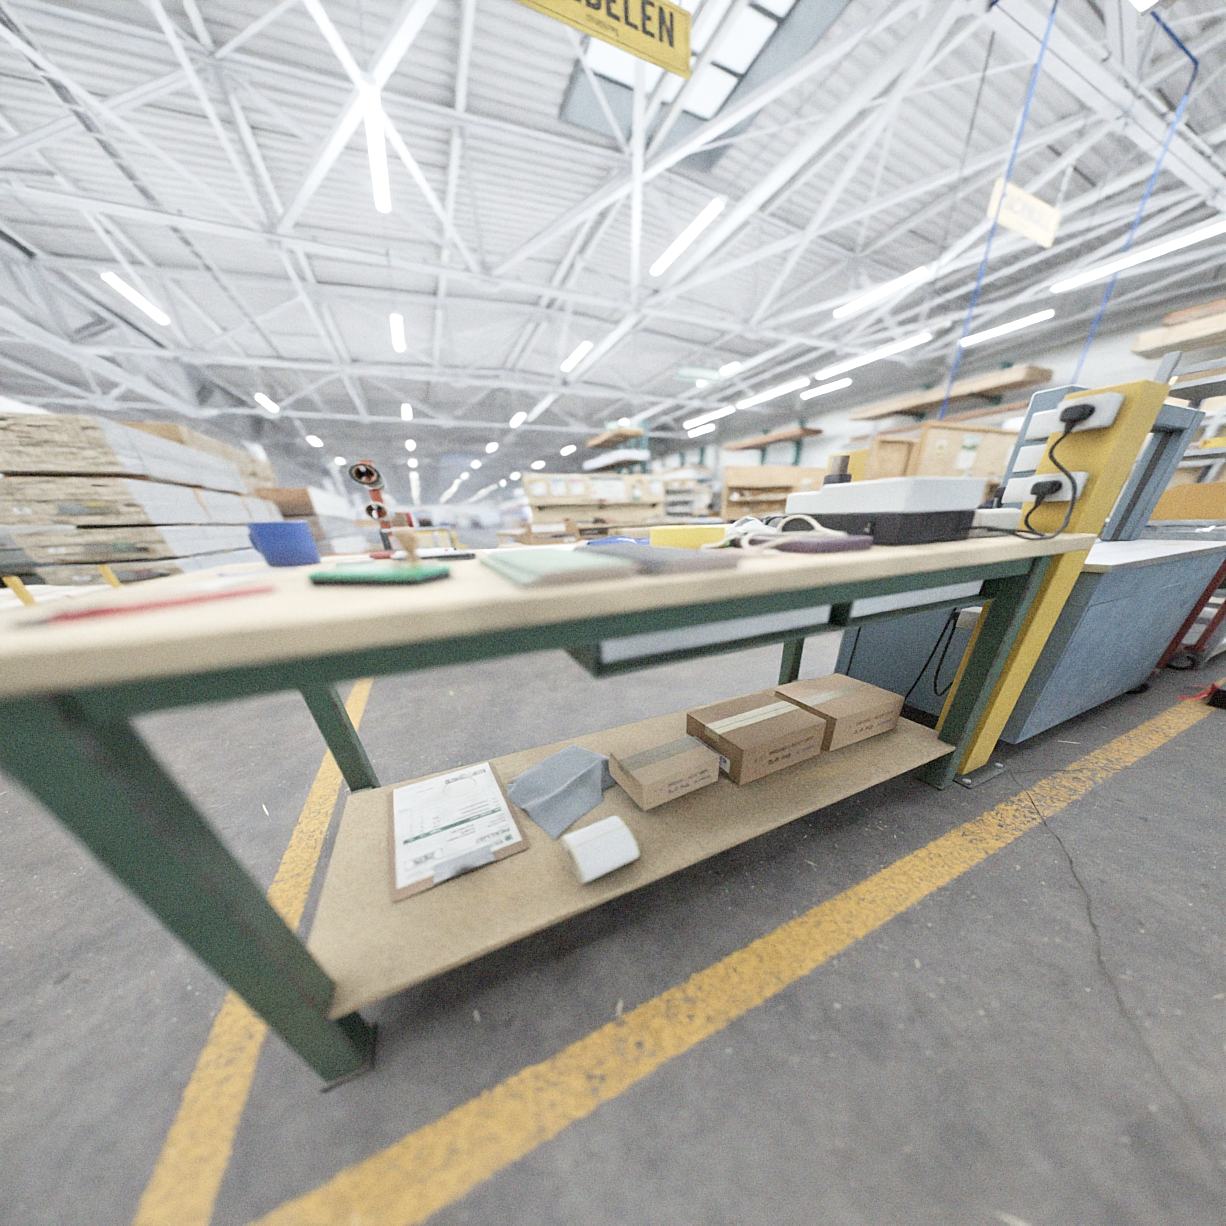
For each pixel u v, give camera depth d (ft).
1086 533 2.696
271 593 1.271
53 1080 1.817
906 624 4.282
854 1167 1.500
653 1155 1.545
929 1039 1.854
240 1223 1.424
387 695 5.824
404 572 1.264
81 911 2.632
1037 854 2.811
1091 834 2.964
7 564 15.505
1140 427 2.422
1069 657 3.353
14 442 10.640
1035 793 3.403
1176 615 4.196
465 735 4.651
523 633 1.316
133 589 1.476
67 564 12.483
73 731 0.922
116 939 2.442
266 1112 1.694
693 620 1.595
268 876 2.849
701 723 3.125
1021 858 2.784
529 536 7.321
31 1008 2.099
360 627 0.976
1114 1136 1.552
